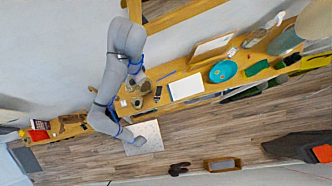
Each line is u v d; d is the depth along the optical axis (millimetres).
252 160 1512
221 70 690
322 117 1236
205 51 638
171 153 1692
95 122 449
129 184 1785
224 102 1355
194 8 411
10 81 606
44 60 519
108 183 1946
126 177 1990
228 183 1249
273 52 608
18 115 884
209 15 472
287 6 509
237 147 1495
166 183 1556
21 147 2217
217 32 574
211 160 1534
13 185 2208
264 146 1399
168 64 735
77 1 336
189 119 1493
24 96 779
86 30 425
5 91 681
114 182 1979
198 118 1469
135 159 1839
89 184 2146
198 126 1500
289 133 1323
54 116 1338
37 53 476
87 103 1153
